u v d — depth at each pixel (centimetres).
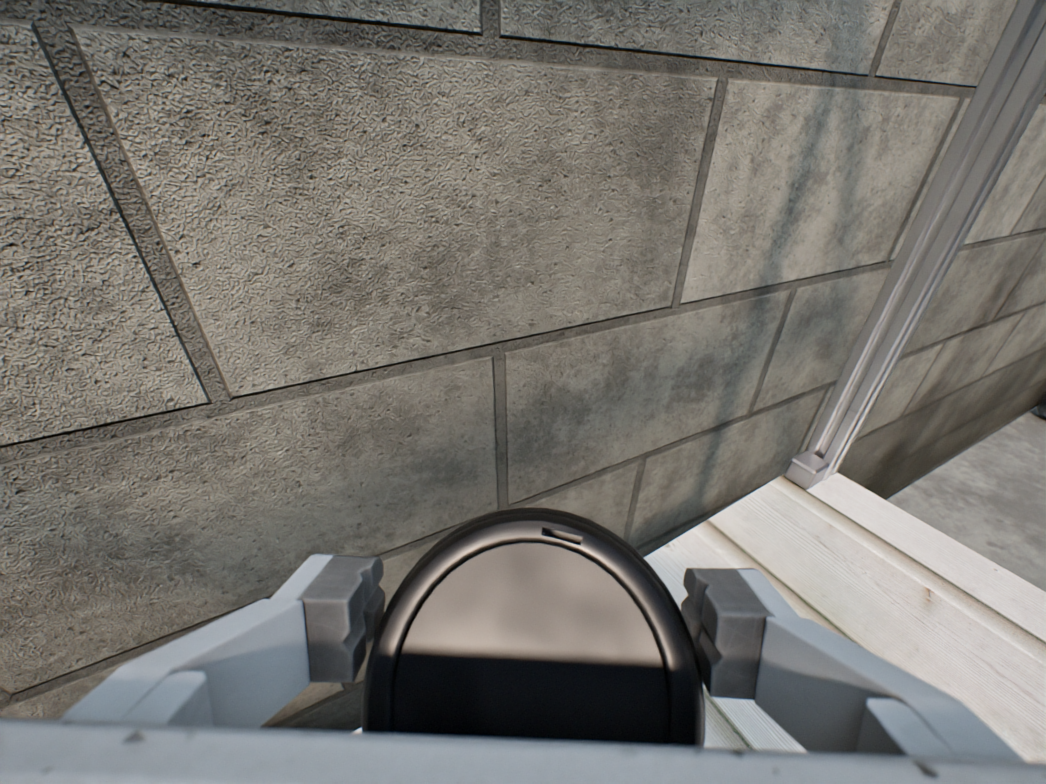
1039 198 74.5
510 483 45.5
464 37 24.7
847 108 41.9
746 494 77.4
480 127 27.3
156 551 30.9
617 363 44.2
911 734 5.3
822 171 44.7
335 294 28.1
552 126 29.4
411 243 28.8
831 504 28.8
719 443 63.1
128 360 24.6
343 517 37.3
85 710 5.4
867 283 60.6
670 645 7.2
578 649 7.5
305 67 22.1
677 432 56.2
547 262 34.5
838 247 52.9
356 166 25.2
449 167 27.6
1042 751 17.4
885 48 40.4
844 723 6.4
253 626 6.9
